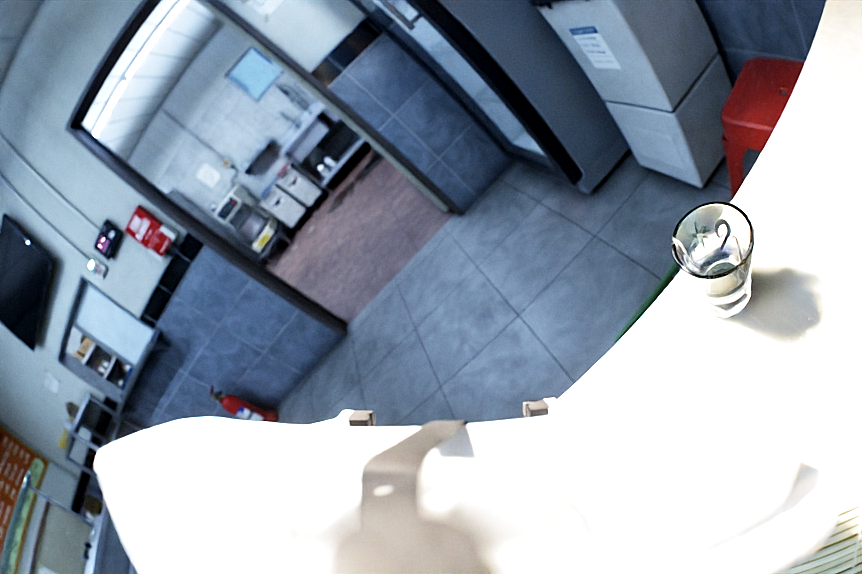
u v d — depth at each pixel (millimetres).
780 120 192
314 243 3932
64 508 878
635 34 702
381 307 2077
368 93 1651
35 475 1726
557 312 1201
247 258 1925
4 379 1596
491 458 88
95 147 1368
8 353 1548
